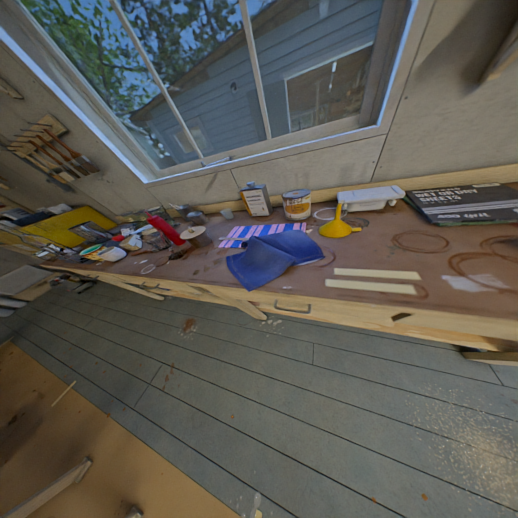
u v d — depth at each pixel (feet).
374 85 1.429
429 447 1.853
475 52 1.028
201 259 1.730
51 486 1.983
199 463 2.155
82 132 2.144
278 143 2.013
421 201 1.563
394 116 1.368
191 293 4.023
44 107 1.955
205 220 2.600
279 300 1.453
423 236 1.240
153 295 4.668
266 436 2.212
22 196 4.160
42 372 3.871
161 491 2.038
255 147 2.115
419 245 1.176
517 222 1.138
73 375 3.623
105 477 2.246
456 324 0.999
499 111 1.220
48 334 4.926
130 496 2.062
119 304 5.313
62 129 2.108
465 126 1.328
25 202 4.439
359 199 1.615
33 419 3.069
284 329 3.361
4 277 6.273
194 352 3.407
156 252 2.145
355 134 1.533
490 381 2.148
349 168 1.816
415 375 2.358
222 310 4.134
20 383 3.766
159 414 2.685
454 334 2.154
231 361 3.094
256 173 2.124
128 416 2.762
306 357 2.861
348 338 2.951
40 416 3.084
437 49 1.048
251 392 2.639
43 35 1.615
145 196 3.060
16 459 2.637
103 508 2.035
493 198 1.343
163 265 1.814
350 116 1.649
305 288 1.098
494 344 1.984
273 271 1.270
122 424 2.691
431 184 1.728
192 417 2.556
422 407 2.103
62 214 3.428
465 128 1.338
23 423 3.053
